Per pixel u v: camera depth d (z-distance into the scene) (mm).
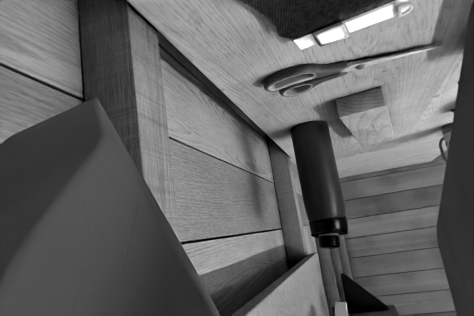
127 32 287
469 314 72
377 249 2295
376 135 733
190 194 449
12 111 223
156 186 276
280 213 958
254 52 388
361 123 621
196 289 56
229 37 352
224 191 574
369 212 2343
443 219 84
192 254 420
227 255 528
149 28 321
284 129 706
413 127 860
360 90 554
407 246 2247
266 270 718
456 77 562
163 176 289
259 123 643
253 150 825
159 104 309
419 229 2242
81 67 296
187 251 409
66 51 283
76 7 306
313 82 466
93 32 297
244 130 783
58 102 263
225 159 613
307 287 733
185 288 51
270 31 352
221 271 493
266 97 524
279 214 960
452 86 602
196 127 515
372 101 550
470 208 65
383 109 558
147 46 310
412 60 472
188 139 478
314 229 652
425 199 2259
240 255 584
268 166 952
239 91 487
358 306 1900
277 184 973
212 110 600
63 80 273
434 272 2182
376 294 2257
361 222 2348
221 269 495
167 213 283
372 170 1974
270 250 783
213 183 534
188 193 444
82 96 290
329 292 1571
